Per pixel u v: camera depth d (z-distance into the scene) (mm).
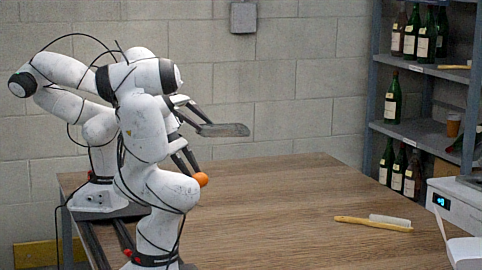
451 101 3923
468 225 2875
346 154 4071
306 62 3834
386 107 3896
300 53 3808
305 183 3170
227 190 3062
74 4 3352
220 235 2569
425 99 4051
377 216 2673
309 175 3286
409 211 2837
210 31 3609
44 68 2537
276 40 3742
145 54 1970
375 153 4135
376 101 4045
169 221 1958
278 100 3842
